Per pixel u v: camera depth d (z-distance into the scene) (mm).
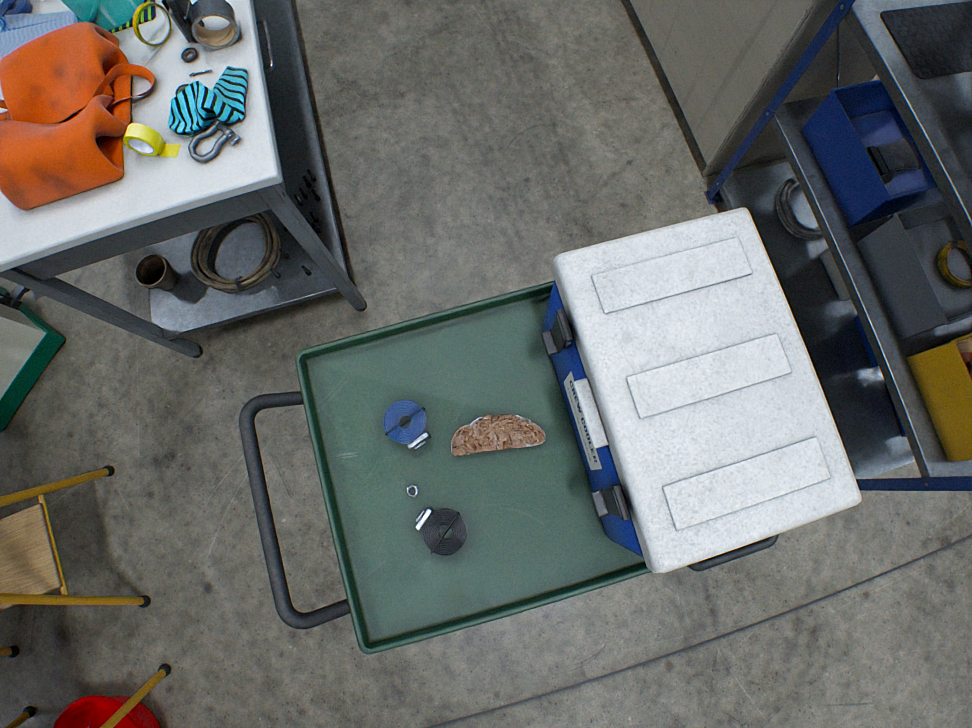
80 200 989
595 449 828
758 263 735
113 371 1853
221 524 1738
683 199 1996
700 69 1779
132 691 1615
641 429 685
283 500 1757
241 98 1015
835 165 1391
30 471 1772
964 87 1052
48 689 1609
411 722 1606
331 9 2202
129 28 1084
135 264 1944
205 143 1013
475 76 2118
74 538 1723
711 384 693
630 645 1657
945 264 1370
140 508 1748
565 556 950
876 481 1470
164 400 1830
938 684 1612
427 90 2103
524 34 2166
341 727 1601
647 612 1679
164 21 1086
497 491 975
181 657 1643
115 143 1009
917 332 1273
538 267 1935
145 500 1754
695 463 675
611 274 726
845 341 1751
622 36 2165
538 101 2091
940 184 1024
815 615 1671
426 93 2100
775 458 672
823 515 662
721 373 696
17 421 1811
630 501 691
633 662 1646
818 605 1678
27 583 1360
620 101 2092
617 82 2112
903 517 1737
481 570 944
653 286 723
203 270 1641
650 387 692
